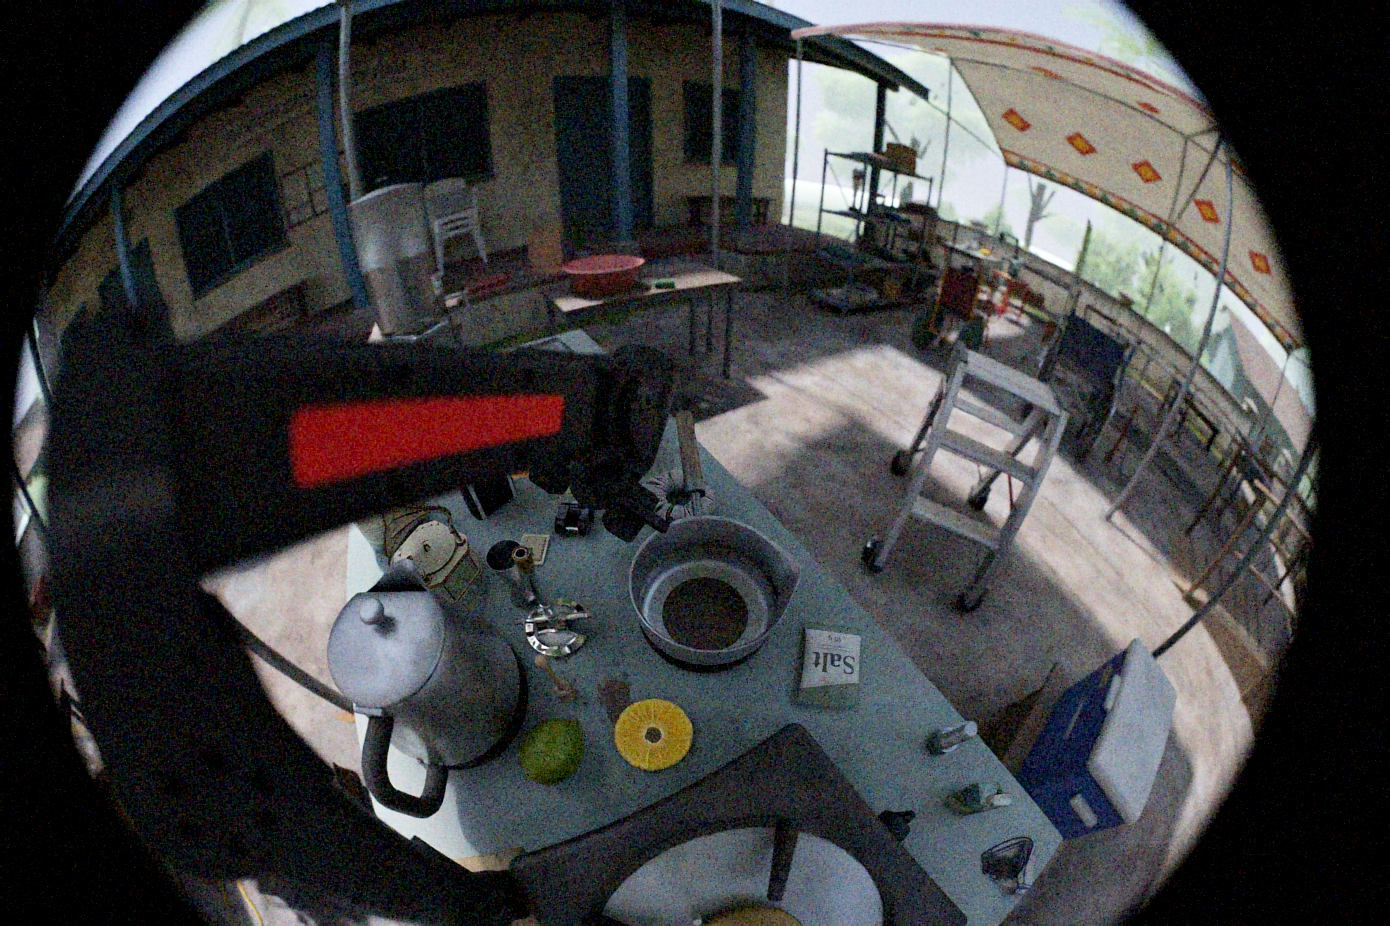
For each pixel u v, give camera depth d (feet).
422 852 0.323
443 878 0.332
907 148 8.127
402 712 0.723
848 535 4.756
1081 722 1.329
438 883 0.318
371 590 0.958
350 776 2.217
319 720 2.657
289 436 0.190
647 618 1.429
